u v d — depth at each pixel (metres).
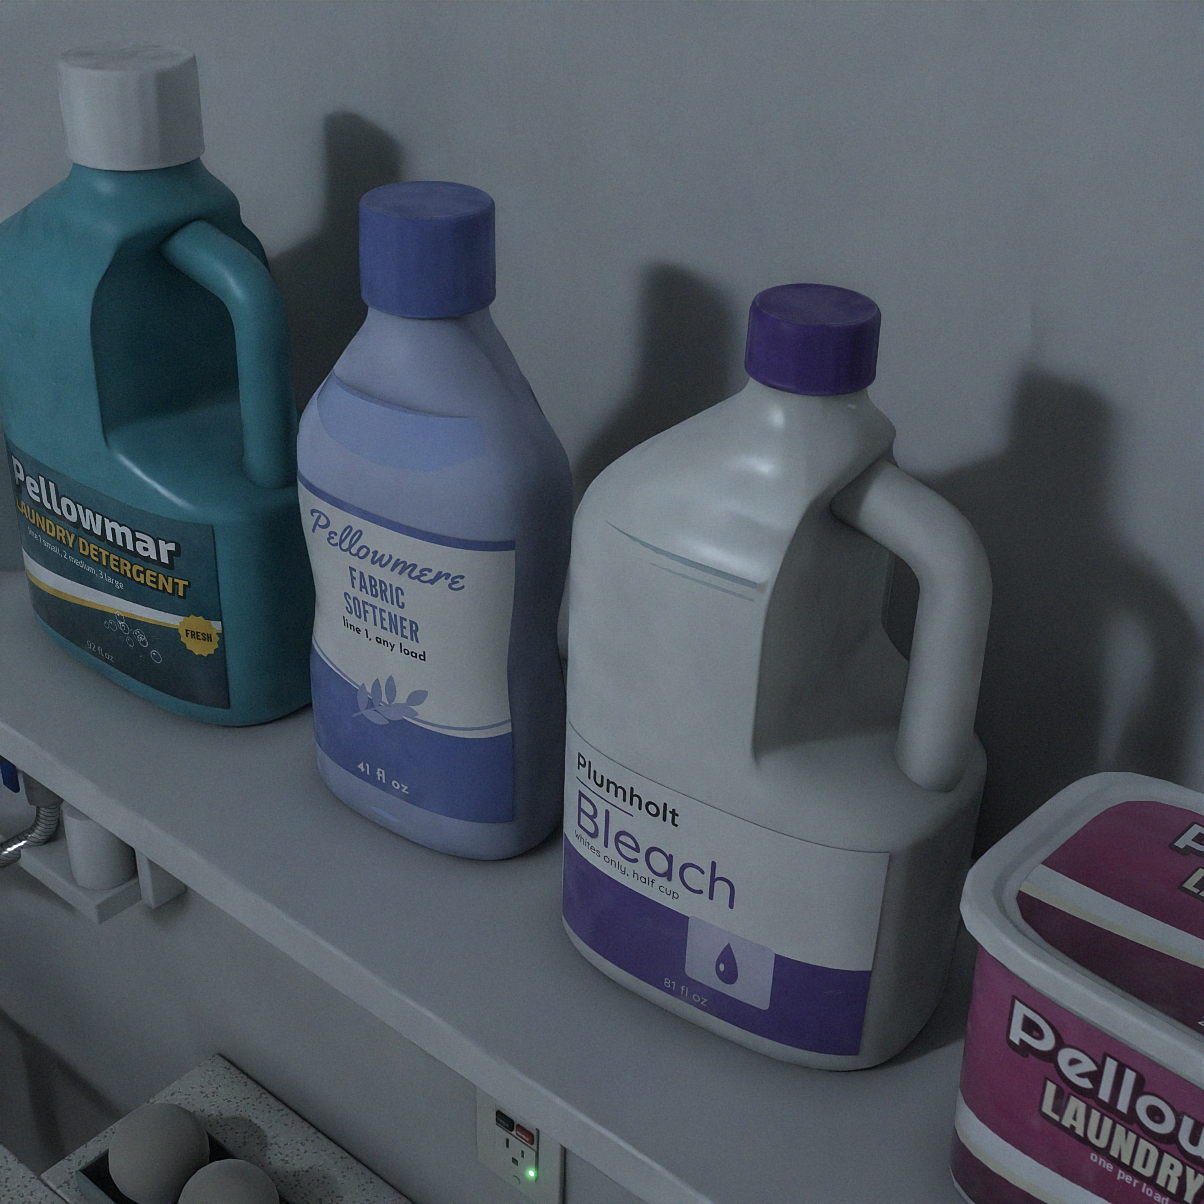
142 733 0.766
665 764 0.567
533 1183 1.035
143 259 0.702
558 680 0.676
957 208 0.603
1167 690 0.621
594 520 0.554
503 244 0.758
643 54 0.668
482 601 0.627
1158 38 0.534
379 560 0.639
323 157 0.815
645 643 0.550
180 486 0.715
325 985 1.123
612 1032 0.614
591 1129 0.577
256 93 0.829
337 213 0.823
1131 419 0.590
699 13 0.644
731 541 0.523
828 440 0.517
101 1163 1.150
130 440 0.723
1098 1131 0.490
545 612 0.647
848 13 0.602
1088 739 0.652
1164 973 0.477
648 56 0.667
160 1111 1.125
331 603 0.674
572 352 0.755
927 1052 0.610
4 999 1.527
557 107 0.707
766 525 0.519
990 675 0.672
